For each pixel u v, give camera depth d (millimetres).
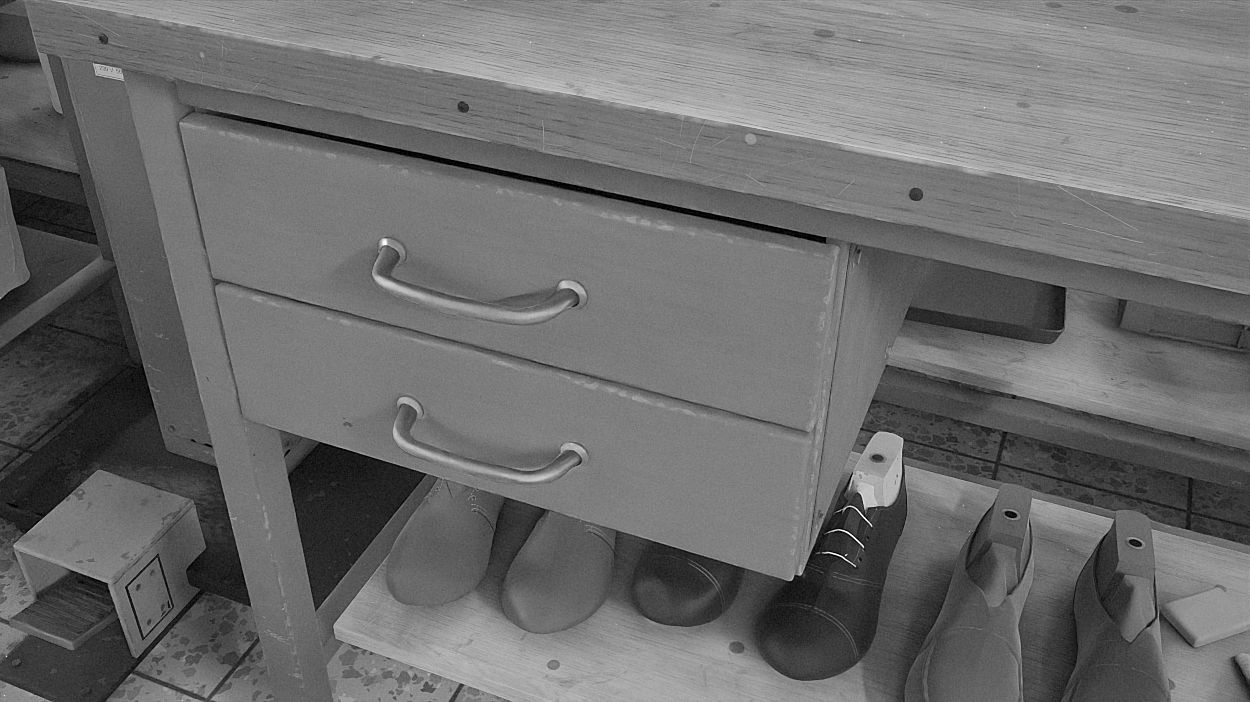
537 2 757
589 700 1115
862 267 770
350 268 826
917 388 1526
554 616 1146
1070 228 582
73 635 1337
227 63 728
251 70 724
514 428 849
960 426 1765
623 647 1165
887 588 1229
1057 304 1624
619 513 855
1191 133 618
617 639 1173
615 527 864
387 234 796
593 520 869
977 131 617
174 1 755
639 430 804
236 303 890
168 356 1494
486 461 878
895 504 1236
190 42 730
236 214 840
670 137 639
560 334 785
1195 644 1164
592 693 1122
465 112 679
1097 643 1085
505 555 1262
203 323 924
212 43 724
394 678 1394
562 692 1122
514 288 779
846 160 608
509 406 839
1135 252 576
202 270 892
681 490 819
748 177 634
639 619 1194
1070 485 1666
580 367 794
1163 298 625
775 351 727
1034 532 1294
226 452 1003
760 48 701
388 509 1531
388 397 882
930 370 1543
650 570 1184
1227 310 616
